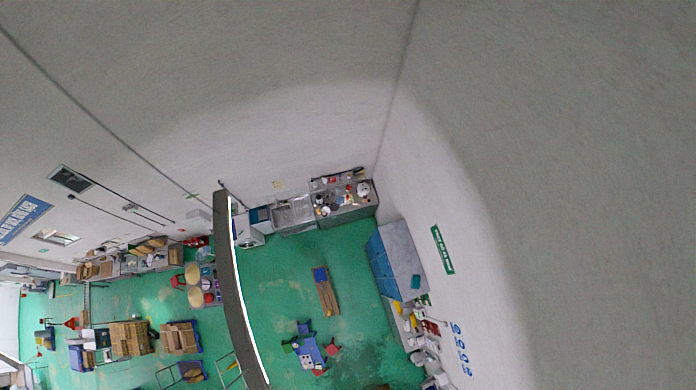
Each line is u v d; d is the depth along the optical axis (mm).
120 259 2778
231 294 831
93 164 1073
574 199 597
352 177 3648
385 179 3413
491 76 882
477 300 1543
